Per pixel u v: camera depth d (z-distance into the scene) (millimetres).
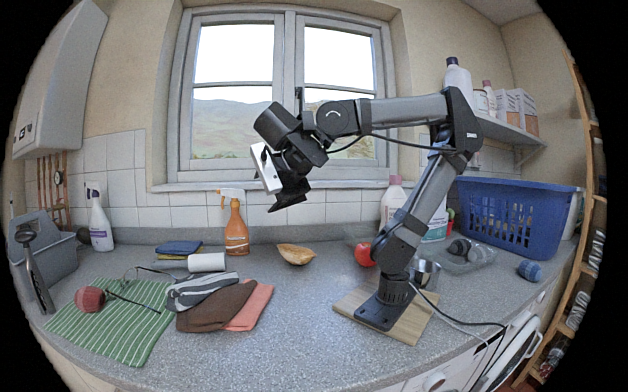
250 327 323
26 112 267
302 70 883
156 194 697
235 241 653
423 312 341
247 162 898
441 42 823
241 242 658
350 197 828
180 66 760
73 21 267
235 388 205
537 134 813
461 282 440
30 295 161
